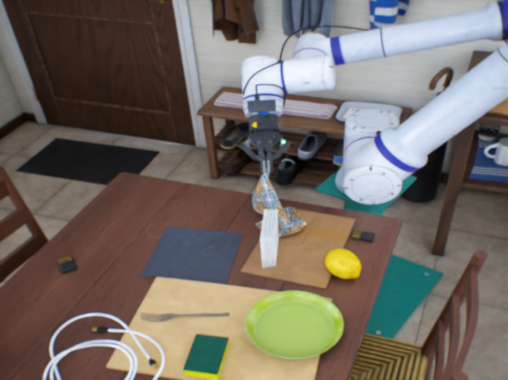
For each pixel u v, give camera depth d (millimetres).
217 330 1335
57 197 2986
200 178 3072
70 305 1422
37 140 3460
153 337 1327
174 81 3054
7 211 2907
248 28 2547
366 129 1783
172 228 1643
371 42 1561
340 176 1968
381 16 2323
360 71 2682
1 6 3087
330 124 2617
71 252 1579
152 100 3209
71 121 3517
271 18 2645
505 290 2346
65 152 3326
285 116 2693
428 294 2346
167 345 1307
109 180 3083
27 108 3586
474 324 1182
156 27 2862
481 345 2133
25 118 3636
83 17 2968
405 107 2716
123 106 3300
